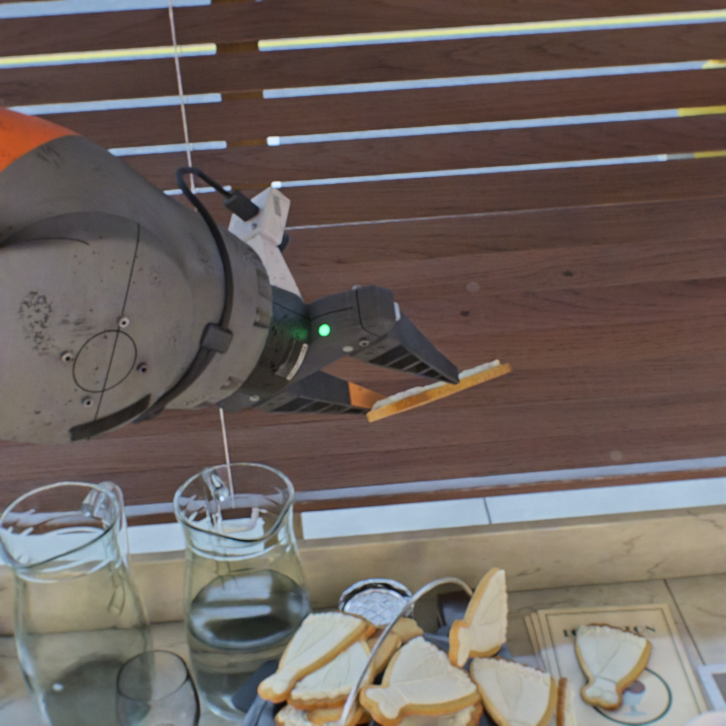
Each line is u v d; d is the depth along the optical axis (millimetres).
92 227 459
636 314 1163
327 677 950
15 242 450
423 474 1240
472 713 934
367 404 726
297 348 613
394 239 1119
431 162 1069
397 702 900
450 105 1055
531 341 1192
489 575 1016
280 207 663
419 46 1041
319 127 1042
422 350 664
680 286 1183
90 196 477
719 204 1140
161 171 1065
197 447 1216
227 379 572
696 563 1269
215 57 1035
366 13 1009
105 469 1203
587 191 1101
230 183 1056
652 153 1073
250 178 1059
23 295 436
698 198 1100
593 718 1100
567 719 967
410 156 1073
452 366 707
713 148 1076
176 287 485
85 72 1026
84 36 995
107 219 469
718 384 1210
